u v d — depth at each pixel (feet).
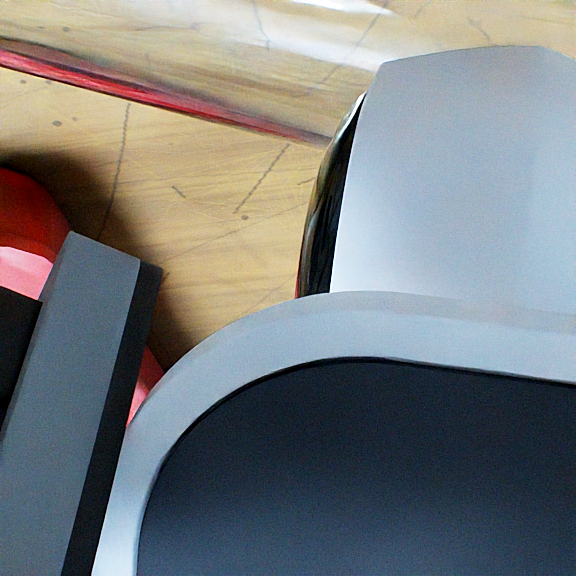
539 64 0.514
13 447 0.317
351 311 0.323
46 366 0.338
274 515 0.338
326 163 0.494
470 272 0.452
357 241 0.463
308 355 0.327
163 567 0.346
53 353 0.341
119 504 0.343
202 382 0.332
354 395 0.328
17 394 0.332
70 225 1.299
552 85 0.492
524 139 0.464
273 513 0.338
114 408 0.337
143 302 0.366
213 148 1.224
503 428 0.325
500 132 0.467
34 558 0.299
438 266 0.455
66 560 0.301
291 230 1.309
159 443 0.337
